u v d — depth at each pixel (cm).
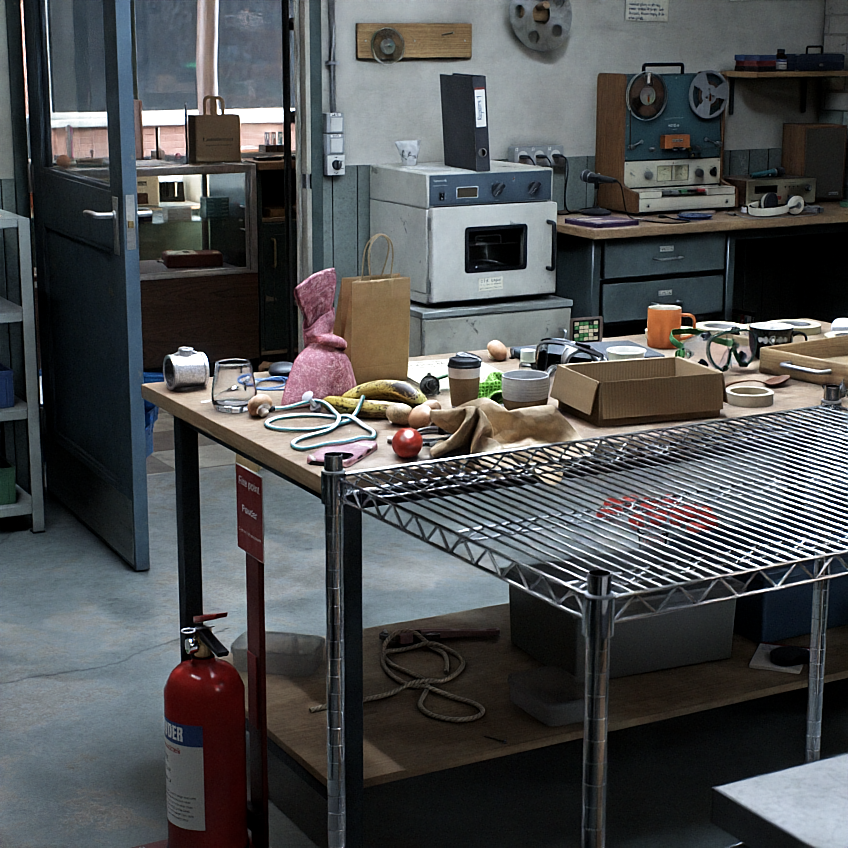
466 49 626.3
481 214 585.9
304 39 596.8
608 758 373.4
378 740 330.5
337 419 324.9
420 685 353.9
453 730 335.3
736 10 682.7
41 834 338.0
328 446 305.0
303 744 328.6
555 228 595.9
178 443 362.7
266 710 318.3
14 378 572.0
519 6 635.6
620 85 638.6
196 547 368.0
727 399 335.2
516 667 368.3
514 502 573.6
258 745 320.7
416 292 592.5
